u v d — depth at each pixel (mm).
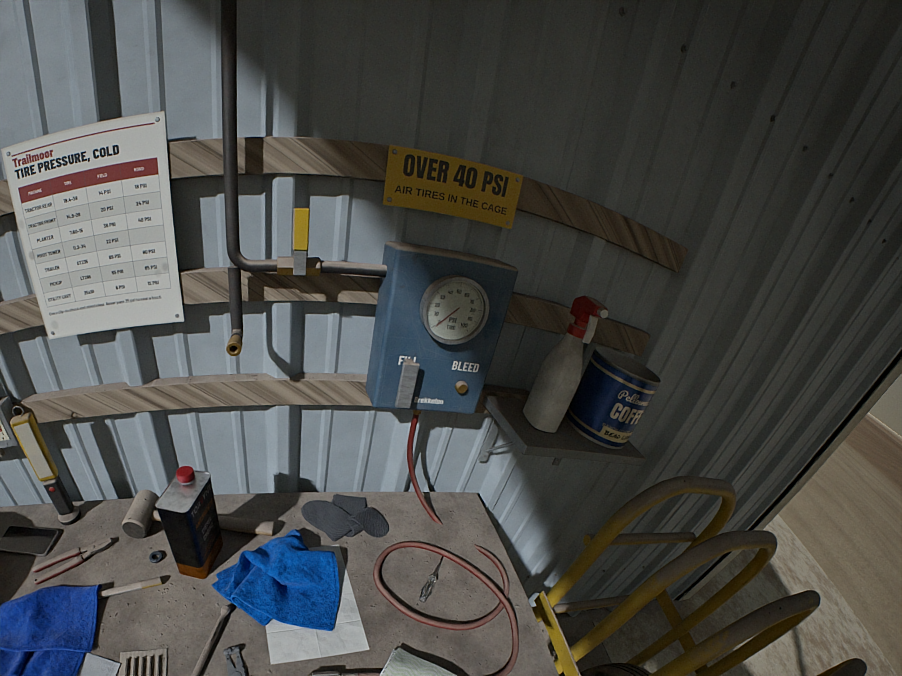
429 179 436
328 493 933
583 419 670
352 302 608
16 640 612
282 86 329
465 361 618
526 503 1096
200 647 655
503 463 937
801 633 1595
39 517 848
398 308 545
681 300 544
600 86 286
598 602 1254
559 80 296
